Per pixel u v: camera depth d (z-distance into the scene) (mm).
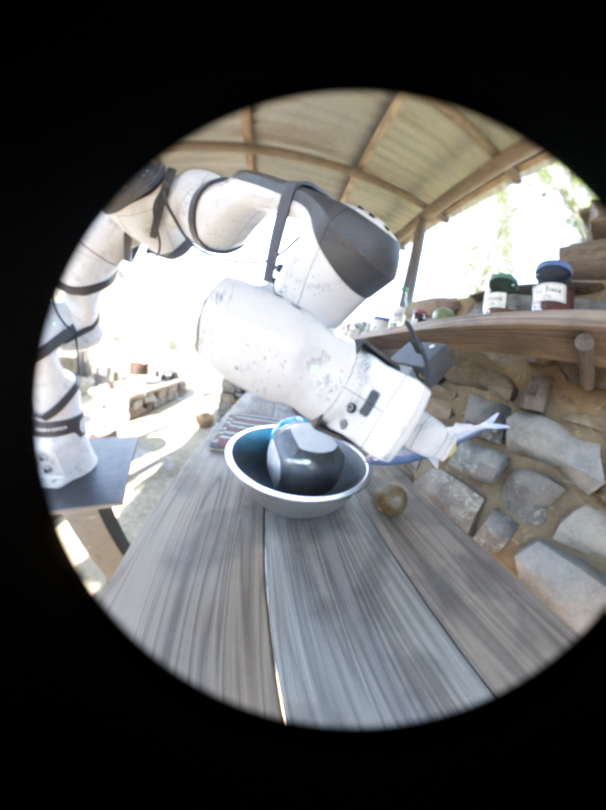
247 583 168
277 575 197
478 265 2835
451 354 618
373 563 258
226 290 97
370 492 478
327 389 144
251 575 182
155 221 110
